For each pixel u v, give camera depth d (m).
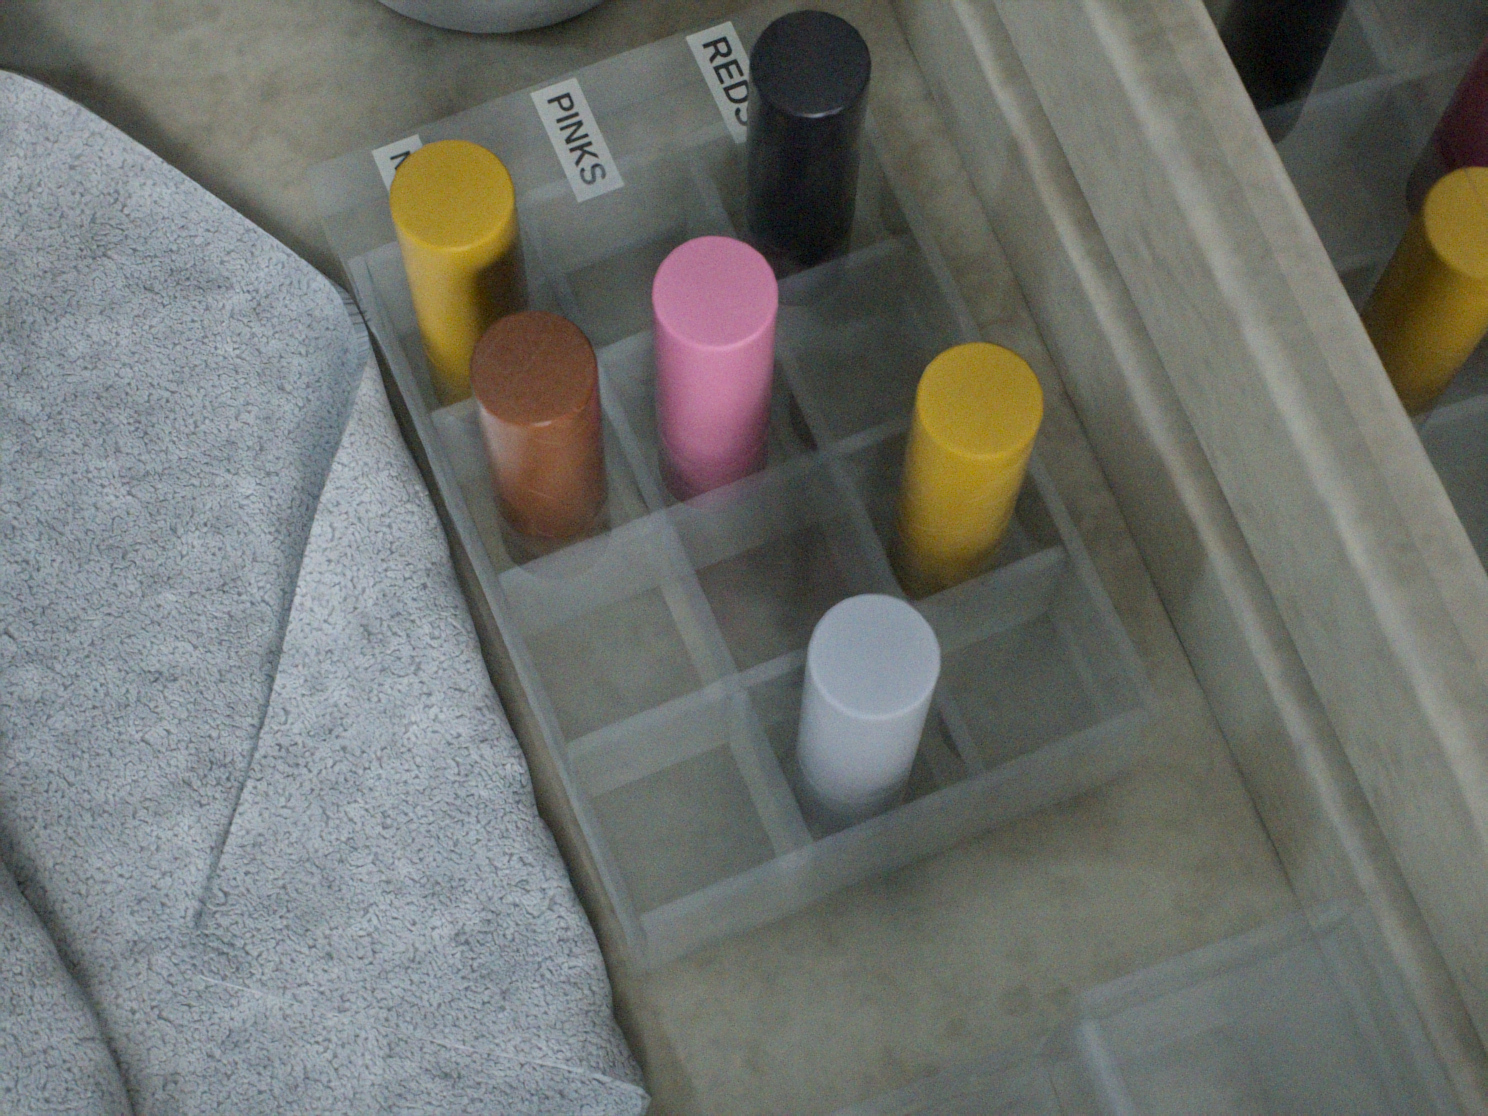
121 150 0.500
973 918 0.465
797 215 0.462
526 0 0.505
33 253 0.498
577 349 0.415
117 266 0.498
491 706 0.464
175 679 0.472
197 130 0.510
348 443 0.468
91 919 0.458
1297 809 0.448
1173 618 0.479
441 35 0.519
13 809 0.464
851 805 0.445
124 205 0.500
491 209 0.422
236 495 0.483
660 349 0.428
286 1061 0.451
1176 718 0.478
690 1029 0.457
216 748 0.469
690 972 0.460
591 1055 0.446
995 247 0.507
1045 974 0.462
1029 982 0.461
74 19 0.517
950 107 0.505
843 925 0.464
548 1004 0.448
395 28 0.519
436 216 0.422
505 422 0.412
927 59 0.509
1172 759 0.475
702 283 0.419
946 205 0.510
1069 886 0.467
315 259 0.502
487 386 0.413
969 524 0.438
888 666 0.400
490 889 0.455
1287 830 0.457
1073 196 0.466
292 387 0.490
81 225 0.500
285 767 0.465
